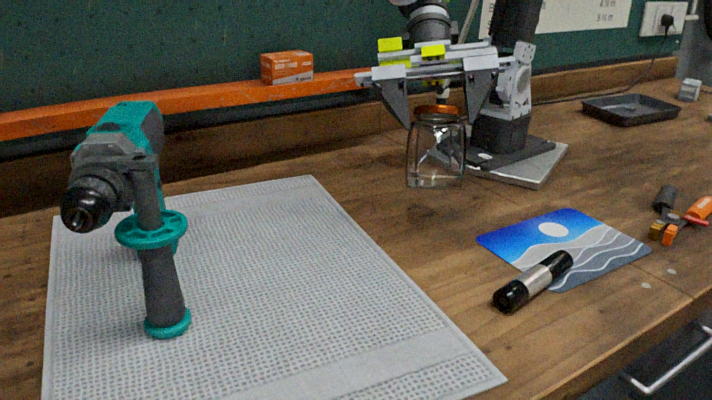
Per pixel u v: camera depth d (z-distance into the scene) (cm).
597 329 58.4
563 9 133.2
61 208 42.2
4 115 74.3
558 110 134.5
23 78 75.3
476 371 51.8
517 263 69.6
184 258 68.1
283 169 95.6
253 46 93.0
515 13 90.5
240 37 91.2
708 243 76.0
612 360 56.1
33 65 75.4
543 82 138.9
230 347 53.8
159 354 52.5
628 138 116.8
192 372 50.5
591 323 59.3
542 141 105.5
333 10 98.8
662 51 166.3
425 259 70.1
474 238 75.4
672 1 159.1
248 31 91.5
